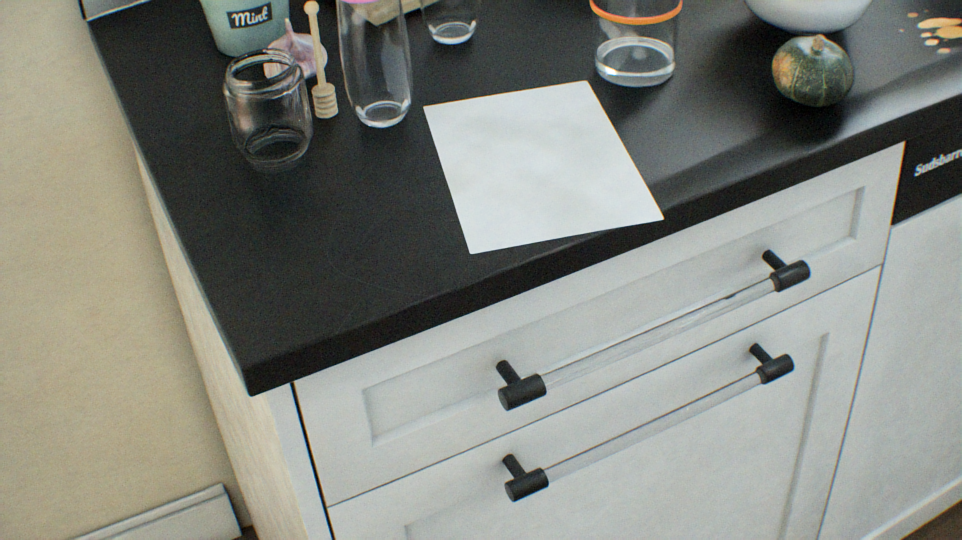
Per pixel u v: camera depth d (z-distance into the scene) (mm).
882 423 1296
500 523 1035
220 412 1441
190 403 1585
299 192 898
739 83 981
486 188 882
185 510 1683
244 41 1068
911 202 1048
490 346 890
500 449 960
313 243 846
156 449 1604
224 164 939
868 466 1329
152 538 1681
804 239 1005
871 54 1012
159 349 1507
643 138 923
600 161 900
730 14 1084
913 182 1031
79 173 1303
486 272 806
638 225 845
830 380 1159
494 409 925
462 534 1018
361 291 799
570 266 836
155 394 1546
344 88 1019
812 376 1149
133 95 1046
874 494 1404
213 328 1047
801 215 983
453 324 848
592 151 912
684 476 1139
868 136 918
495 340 889
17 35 1168
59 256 1352
